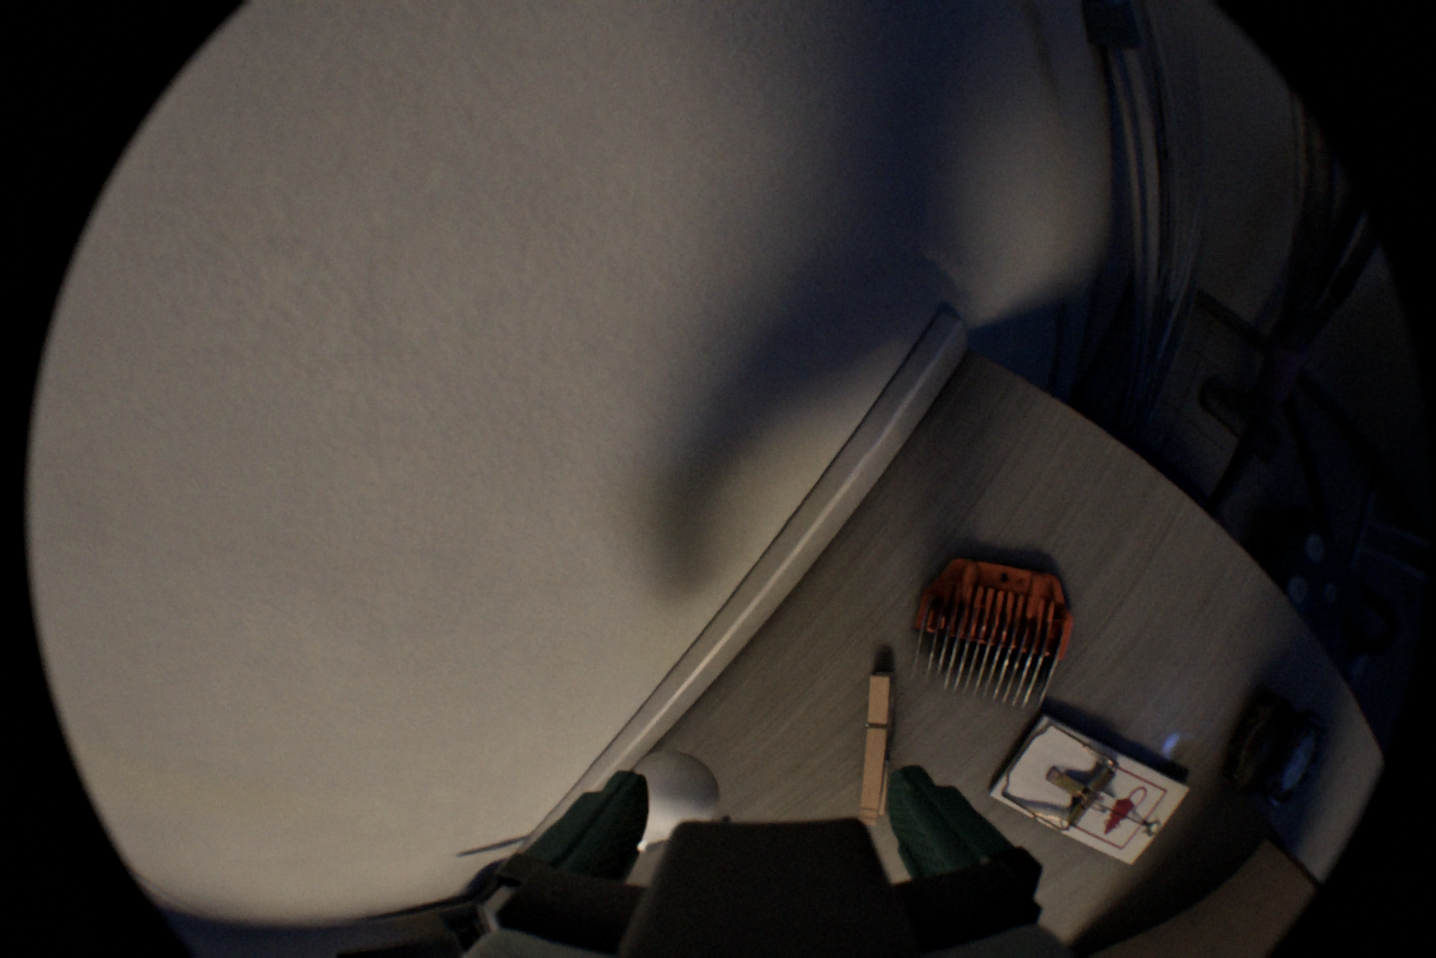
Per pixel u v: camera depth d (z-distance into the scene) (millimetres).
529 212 67
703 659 228
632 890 56
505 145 55
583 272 84
